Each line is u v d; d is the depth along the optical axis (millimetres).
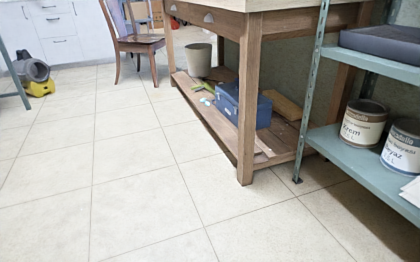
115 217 1192
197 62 2313
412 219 778
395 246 1002
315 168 1426
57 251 1052
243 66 1027
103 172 1484
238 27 1036
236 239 1062
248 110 1108
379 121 1003
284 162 1485
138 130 1890
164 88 2611
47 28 3080
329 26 1124
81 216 1207
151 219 1173
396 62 770
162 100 2349
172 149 1654
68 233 1127
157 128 1902
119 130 1903
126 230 1127
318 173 1389
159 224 1146
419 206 787
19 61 2528
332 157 1043
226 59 2717
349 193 1253
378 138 1054
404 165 903
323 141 1127
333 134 1172
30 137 1876
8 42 3016
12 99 2550
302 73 1633
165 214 1194
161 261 994
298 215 1153
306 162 1475
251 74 1029
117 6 2646
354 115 1035
